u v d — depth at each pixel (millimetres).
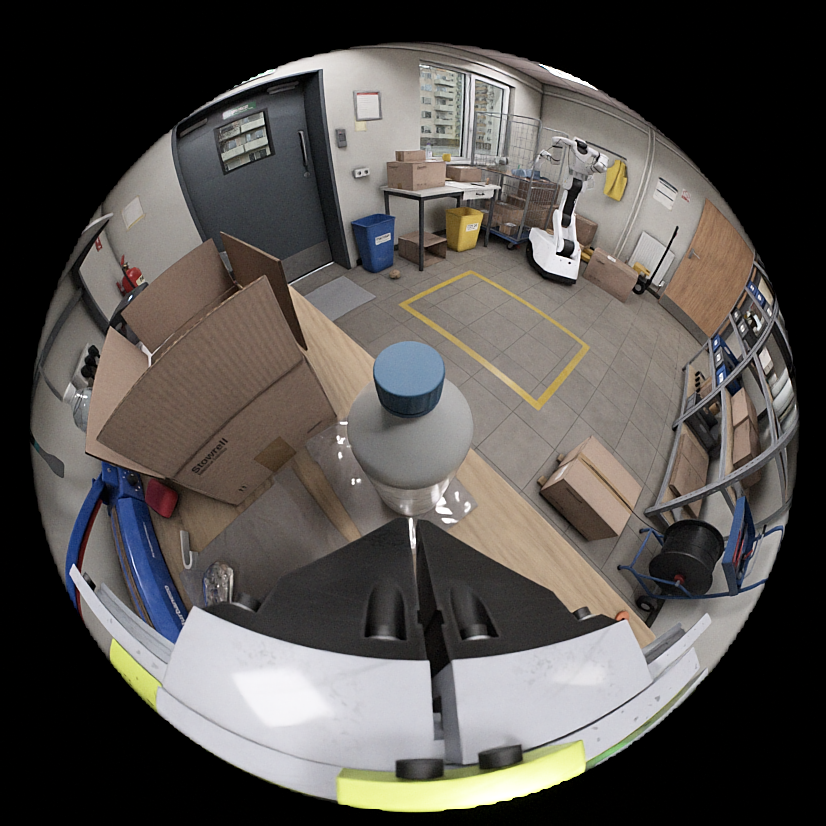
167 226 742
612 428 1366
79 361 271
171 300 275
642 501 1139
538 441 1337
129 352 227
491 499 330
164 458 176
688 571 559
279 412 286
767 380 332
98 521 234
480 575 59
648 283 1995
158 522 296
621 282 1913
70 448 201
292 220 1616
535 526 310
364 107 839
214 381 186
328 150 1083
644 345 1757
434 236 2054
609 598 250
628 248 2162
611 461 986
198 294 311
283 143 951
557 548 294
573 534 1097
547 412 1421
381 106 884
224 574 253
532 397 1468
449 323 1757
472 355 1615
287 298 200
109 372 163
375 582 52
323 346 459
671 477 1070
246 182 1061
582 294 2045
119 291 616
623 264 1902
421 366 117
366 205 1709
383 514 323
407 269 2123
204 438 211
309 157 1201
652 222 1568
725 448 621
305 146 1055
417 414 125
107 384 153
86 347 305
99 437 99
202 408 190
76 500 176
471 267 2153
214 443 230
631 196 1532
